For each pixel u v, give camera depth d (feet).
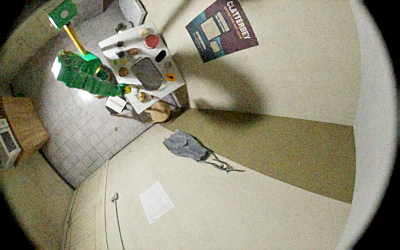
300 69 1.612
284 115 2.507
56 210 1.860
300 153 1.562
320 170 1.078
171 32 3.640
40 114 2.941
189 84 5.011
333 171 0.887
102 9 3.717
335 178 0.789
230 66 2.958
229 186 1.851
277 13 1.261
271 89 2.434
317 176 1.051
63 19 0.716
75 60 1.636
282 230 0.797
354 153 0.716
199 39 3.059
